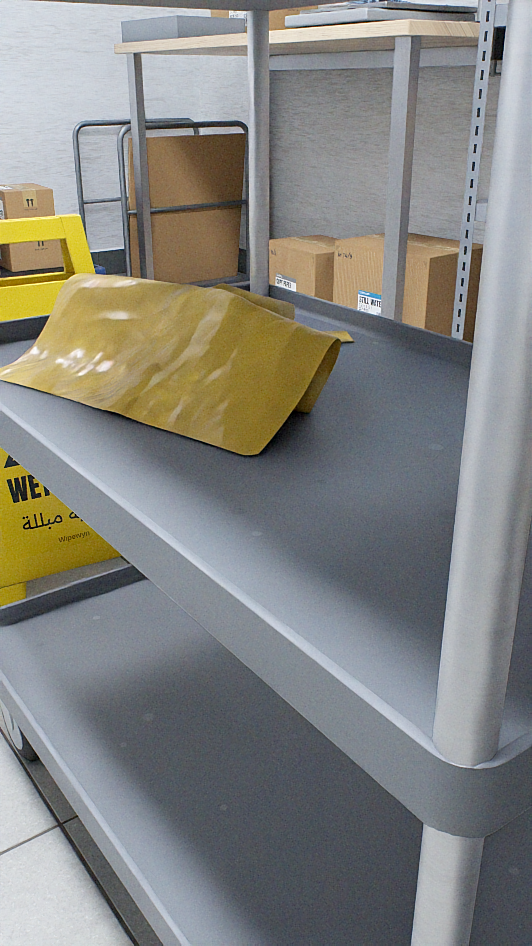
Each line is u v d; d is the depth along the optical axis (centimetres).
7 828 95.2
